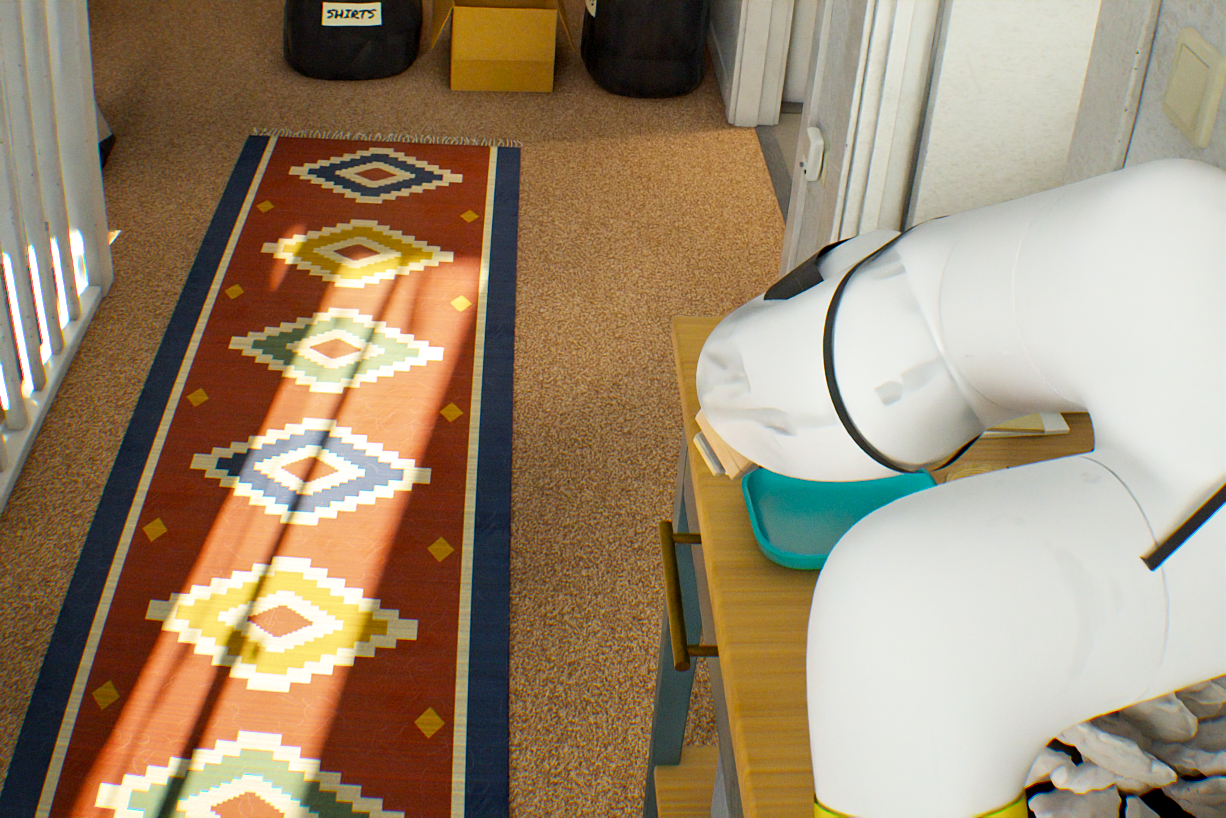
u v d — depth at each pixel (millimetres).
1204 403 370
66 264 2345
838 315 493
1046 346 419
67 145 2384
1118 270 388
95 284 2516
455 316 2615
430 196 3040
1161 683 355
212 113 3324
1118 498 361
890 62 2187
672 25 3548
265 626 1819
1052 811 681
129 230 2771
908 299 489
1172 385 374
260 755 1603
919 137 2279
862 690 336
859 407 479
